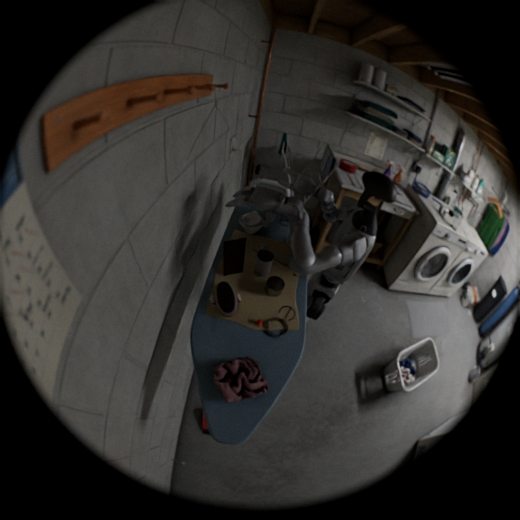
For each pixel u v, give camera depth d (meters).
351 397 1.149
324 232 1.898
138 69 0.212
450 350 1.344
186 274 0.865
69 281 0.215
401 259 1.780
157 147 0.416
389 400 1.078
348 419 1.004
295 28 0.974
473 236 1.382
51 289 0.169
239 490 0.486
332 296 0.934
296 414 1.061
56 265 0.182
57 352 0.155
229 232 0.937
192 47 0.325
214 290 0.720
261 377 0.513
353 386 1.219
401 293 1.932
